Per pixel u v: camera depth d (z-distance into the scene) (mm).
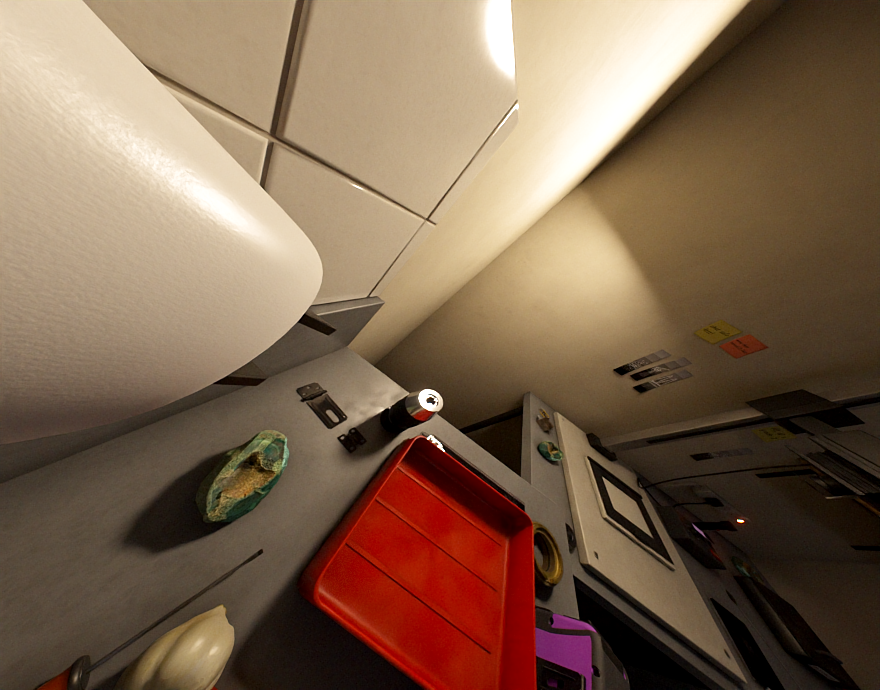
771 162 459
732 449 756
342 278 214
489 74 127
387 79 96
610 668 185
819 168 442
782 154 450
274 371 272
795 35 389
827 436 452
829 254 488
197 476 185
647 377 745
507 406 1026
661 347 689
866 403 501
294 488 213
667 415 781
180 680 109
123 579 136
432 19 89
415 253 286
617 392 807
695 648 425
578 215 611
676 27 222
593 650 193
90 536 141
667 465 873
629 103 317
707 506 895
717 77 436
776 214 488
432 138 139
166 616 129
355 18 75
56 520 138
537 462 597
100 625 124
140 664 109
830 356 563
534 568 270
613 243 612
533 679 178
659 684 590
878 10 356
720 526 783
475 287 813
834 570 801
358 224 163
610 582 423
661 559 540
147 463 175
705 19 247
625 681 184
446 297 786
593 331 738
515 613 221
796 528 806
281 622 156
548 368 861
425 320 964
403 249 247
